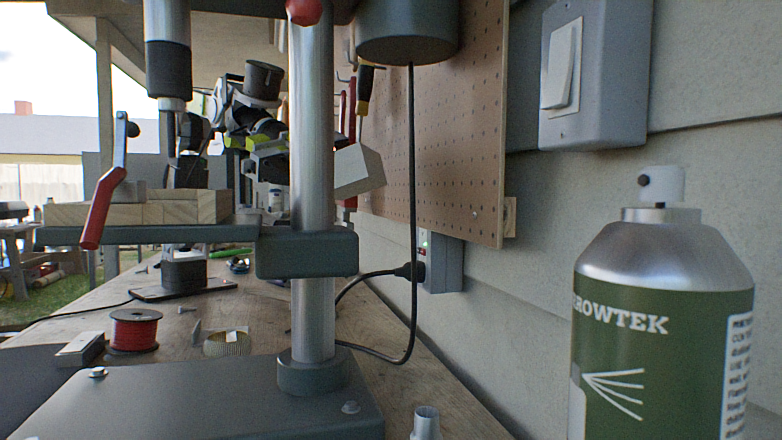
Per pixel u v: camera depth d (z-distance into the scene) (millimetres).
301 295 469
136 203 369
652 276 166
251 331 759
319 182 461
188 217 379
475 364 603
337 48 1422
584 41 316
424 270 634
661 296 164
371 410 433
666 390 165
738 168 266
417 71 648
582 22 317
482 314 592
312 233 445
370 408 437
